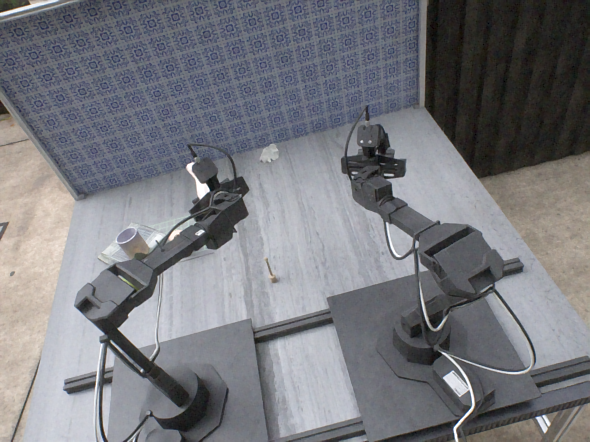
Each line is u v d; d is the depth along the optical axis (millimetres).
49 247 2714
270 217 1536
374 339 1130
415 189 1500
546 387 1016
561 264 2014
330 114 1761
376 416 1006
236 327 1226
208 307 1332
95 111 1575
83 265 1545
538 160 2407
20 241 2800
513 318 760
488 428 1017
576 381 1013
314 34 1531
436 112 2085
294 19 1484
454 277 714
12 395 2076
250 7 1433
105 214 1706
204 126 1695
